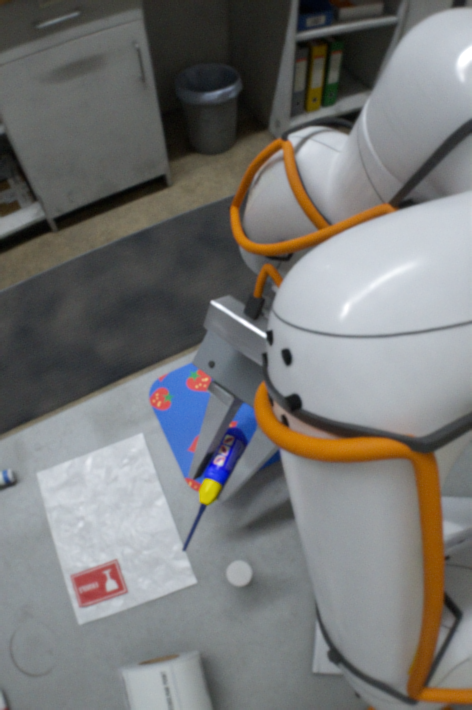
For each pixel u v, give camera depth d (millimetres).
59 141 1414
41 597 477
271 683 431
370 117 202
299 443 132
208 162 1902
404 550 136
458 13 156
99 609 469
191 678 382
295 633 455
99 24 1151
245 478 433
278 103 1802
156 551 500
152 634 459
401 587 144
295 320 133
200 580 486
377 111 193
